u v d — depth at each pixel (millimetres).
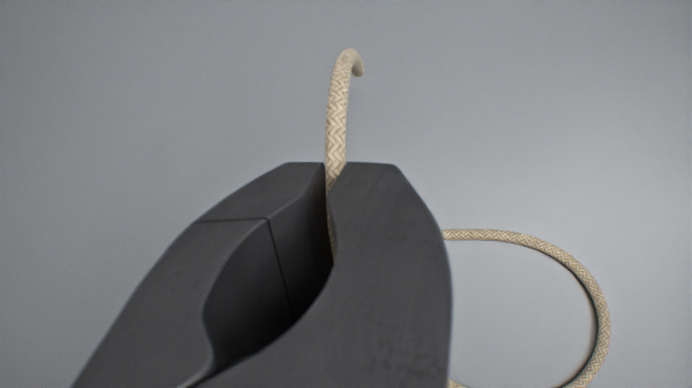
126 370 78
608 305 257
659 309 253
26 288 304
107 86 310
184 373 76
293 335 80
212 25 304
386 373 73
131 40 311
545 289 262
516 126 272
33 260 306
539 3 277
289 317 132
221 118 297
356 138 284
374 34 289
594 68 270
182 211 295
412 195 116
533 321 261
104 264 299
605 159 264
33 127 315
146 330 84
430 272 89
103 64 312
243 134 294
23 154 314
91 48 314
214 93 299
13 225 310
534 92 273
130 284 295
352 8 292
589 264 260
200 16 306
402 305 83
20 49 322
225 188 292
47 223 307
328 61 291
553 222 265
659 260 256
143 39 310
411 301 83
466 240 270
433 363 73
